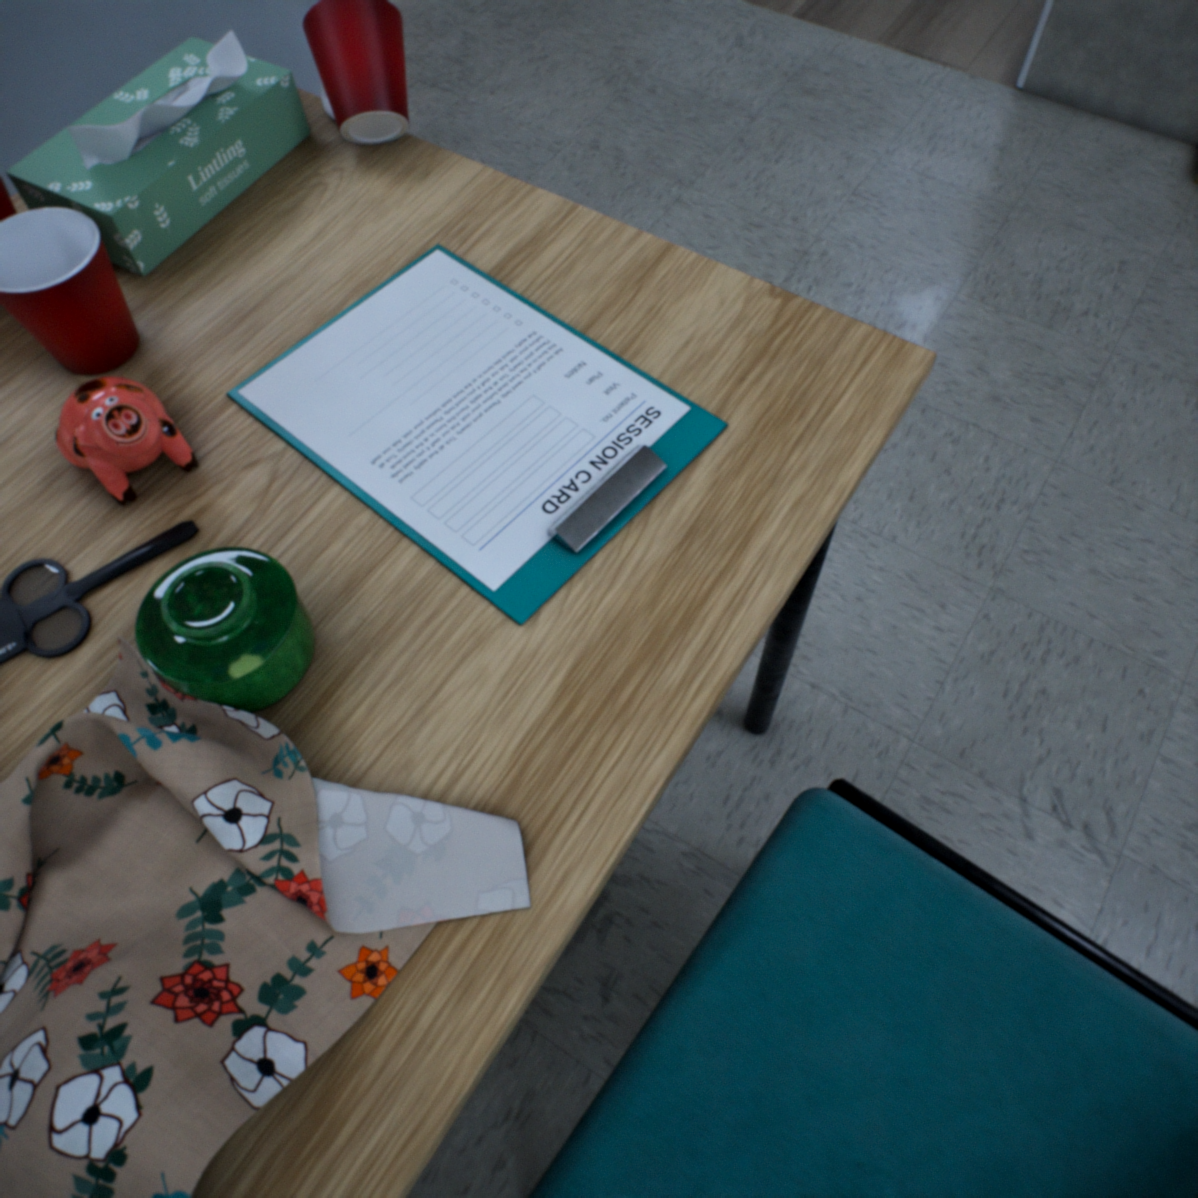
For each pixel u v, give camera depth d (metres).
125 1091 0.430
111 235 0.789
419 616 0.642
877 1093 0.740
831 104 2.177
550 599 0.648
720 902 1.261
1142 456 1.643
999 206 1.988
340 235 0.843
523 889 0.547
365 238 0.841
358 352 0.764
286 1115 0.490
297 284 0.811
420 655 0.627
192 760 0.551
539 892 0.547
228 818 0.540
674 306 0.794
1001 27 2.334
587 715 0.604
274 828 0.545
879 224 1.961
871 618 1.482
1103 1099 0.736
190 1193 0.414
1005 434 1.671
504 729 0.600
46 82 1.296
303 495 0.696
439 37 2.330
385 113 0.855
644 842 1.303
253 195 0.873
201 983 0.479
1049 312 1.826
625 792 0.578
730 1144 0.723
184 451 0.693
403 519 0.679
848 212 1.982
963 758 1.362
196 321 0.789
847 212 1.982
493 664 0.623
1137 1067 0.747
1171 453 1.646
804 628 1.474
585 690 0.613
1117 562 1.532
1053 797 1.332
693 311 0.791
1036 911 0.848
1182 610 1.485
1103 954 0.829
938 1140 0.723
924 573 1.524
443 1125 0.488
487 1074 1.158
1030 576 1.519
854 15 2.367
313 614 0.644
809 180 2.036
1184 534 1.559
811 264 1.901
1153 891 1.264
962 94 2.193
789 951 0.794
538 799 0.576
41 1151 0.421
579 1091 1.147
